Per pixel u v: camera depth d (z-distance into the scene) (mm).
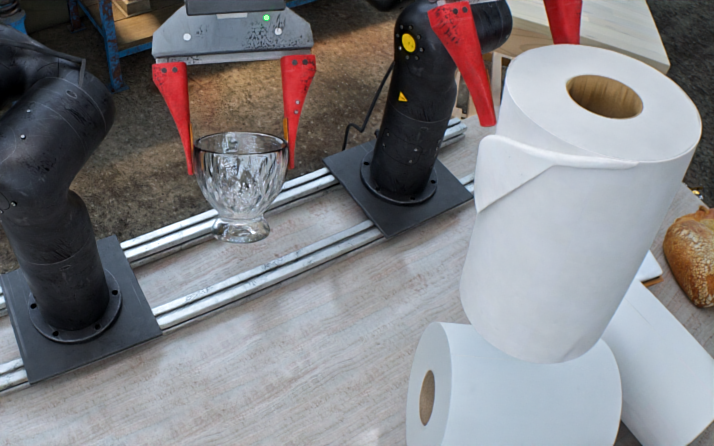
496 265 384
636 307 575
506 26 675
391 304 779
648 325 557
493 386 515
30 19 2780
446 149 974
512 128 330
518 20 1189
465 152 966
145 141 2231
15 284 805
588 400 491
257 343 758
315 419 680
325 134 2192
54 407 716
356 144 2145
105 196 2055
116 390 727
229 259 854
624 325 572
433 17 378
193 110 2335
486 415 508
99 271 707
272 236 876
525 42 1246
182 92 459
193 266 850
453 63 667
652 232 303
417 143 774
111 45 2300
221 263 850
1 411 714
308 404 694
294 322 775
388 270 818
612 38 1122
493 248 383
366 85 2380
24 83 617
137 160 2164
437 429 539
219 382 725
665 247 762
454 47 376
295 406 694
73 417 705
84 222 633
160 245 842
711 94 2247
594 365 510
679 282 726
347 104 2303
